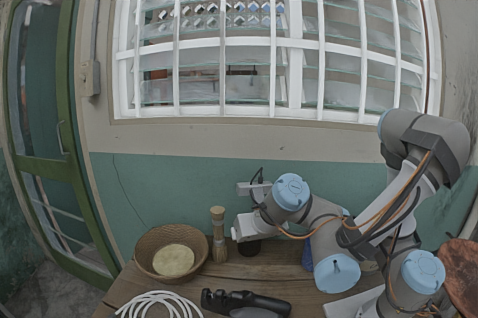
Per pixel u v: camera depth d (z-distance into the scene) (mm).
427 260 179
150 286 382
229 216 577
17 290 541
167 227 542
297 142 487
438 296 623
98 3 392
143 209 608
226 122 494
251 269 462
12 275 555
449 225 519
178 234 550
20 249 724
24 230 814
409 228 242
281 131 482
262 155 507
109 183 593
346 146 475
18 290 548
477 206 423
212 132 501
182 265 449
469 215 474
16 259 653
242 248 487
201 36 2402
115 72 494
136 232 651
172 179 557
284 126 478
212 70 2546
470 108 359
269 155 505
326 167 499
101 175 587
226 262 486
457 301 179
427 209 506
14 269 598
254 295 312
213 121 497
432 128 145
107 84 488
